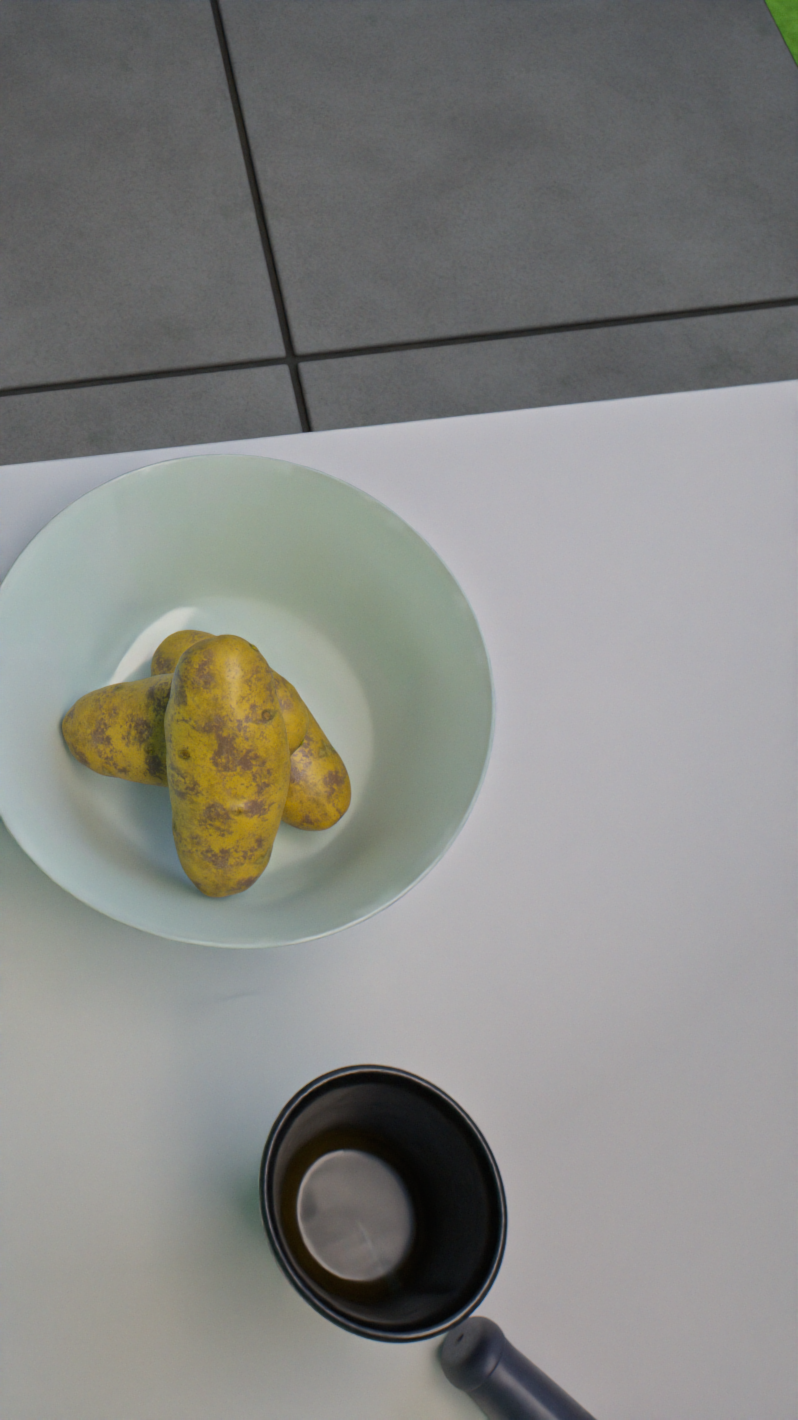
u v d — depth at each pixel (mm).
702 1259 551
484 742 580
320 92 1821
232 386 1607
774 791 639
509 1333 544
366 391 1591
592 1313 545
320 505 650
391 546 636
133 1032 608
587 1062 589
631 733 657
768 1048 587
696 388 1561
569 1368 537
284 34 1878
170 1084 597
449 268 1666
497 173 1733
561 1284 551
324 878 590
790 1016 592
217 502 663
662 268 1644
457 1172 517
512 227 1690
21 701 624
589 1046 592
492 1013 601
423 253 1680
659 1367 535
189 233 1723
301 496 653
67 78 1869
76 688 663
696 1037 591
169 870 618
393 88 1815
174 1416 539
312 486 649
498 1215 476
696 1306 544
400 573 634
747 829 632
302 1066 597
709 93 1771
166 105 1831
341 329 1635
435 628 620
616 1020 596
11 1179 584
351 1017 605
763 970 602
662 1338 539
